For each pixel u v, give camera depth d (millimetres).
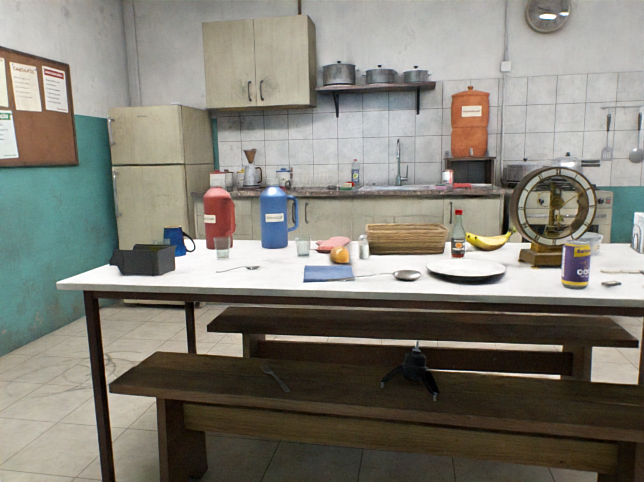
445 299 1286
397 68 3777
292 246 2023
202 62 4043
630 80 3500
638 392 1384
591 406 1314
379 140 3881
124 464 1841
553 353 1946
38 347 3040
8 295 2951
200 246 2070
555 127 3637
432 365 2032
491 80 3664
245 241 2174
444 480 1711
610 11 3460
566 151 3649
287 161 4041
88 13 3651
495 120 3703
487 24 3615
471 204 3292
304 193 3444
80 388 2472
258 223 3582
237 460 1851
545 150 3674
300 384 1478
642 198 3614
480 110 3460
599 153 3611
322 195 3424
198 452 1722
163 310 3745
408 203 3365
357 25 3779
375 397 1388
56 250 3345
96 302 1556
